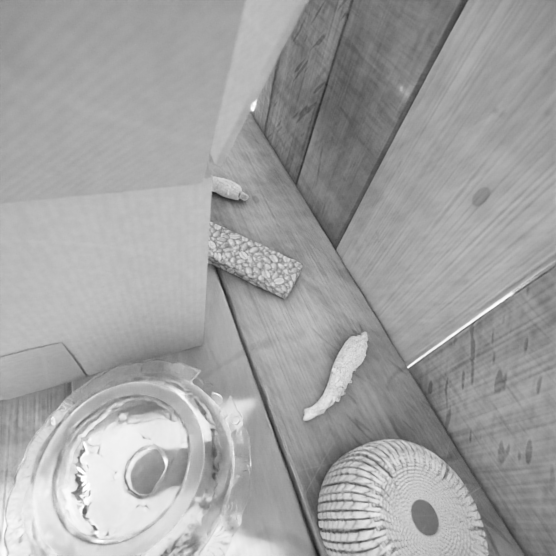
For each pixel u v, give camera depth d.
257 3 0.124
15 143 0.093
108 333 0.220
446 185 0.246
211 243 0.340
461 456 0.273
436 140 0.247
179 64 0.082
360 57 0.300
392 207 0.301
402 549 0.165
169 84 0.087
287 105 0.439
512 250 0.213
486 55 0.205
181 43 0.077
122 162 0.114
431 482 0.185
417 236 0.281
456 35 0.220
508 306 0.222
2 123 0.086
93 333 0.213
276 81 0.454
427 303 0.285
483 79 0.209
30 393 0.244
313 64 0.369
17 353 0.199
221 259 0.330
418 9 0.240
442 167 0.246
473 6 0.208
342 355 0.290
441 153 0.245
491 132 0.210
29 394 0.244
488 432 0.256
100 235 0.152
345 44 0.315
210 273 0.336
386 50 0.272
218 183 0.394
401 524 0.171
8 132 0.089
